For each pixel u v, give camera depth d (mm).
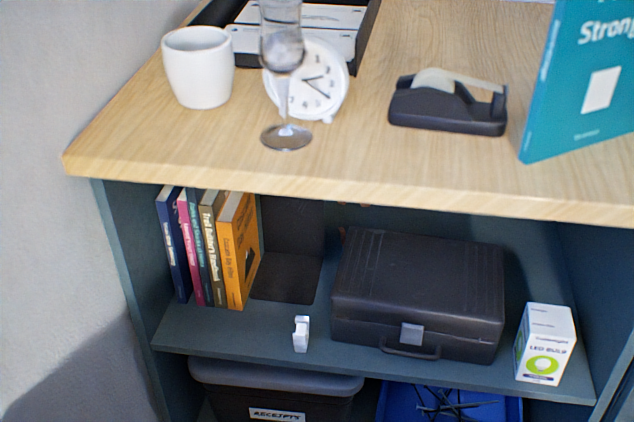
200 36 822
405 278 976
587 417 962
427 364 976
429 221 1263
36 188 717
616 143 746
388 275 981
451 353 968
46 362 774
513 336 1022
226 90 805
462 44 984
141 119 790
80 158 720
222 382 1090
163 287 1046
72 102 776
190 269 1019
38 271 737
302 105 779
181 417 1209
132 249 908
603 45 645
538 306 922
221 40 814
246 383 1084
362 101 830
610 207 650
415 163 710
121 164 716
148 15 970
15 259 690
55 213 762
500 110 737
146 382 1110
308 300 1084
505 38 1004
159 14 1011
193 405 1280
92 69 816
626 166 706
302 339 964
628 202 651
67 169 734
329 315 1058
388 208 1298
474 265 1000
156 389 1090
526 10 1107
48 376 782
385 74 896
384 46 977
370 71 904
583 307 1035
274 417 1183
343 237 1204
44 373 772
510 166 705
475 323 913
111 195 825
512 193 664
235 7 1077
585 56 642
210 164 707
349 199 697
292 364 985
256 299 1086
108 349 944
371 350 998
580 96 678
